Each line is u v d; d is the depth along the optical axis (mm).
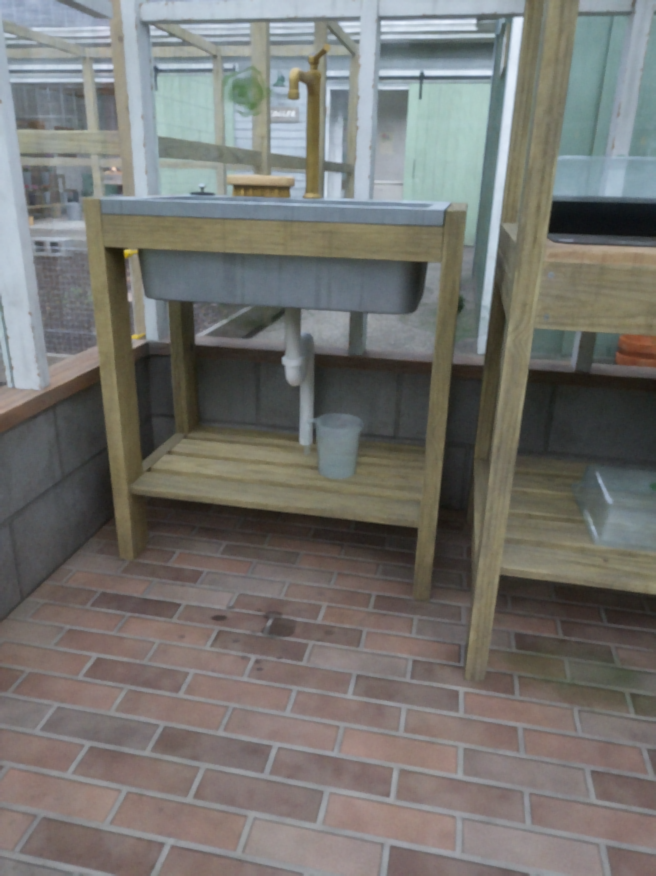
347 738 1133
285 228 1276
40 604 1464
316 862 926
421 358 1807
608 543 1319
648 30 1436
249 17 1602
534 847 955
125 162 2443
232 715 1175
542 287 996
